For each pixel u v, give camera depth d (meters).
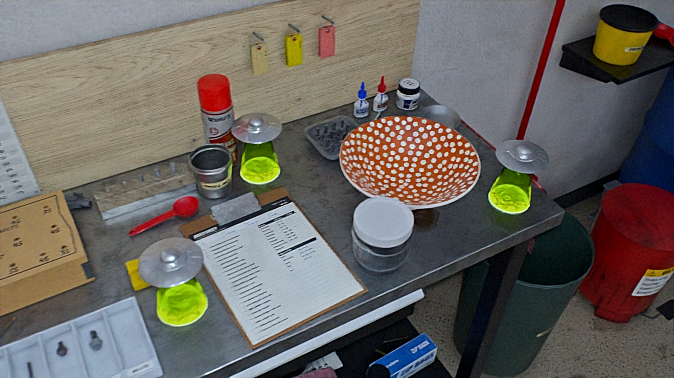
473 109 1.766
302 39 1.277
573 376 1.925
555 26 1.644
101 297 1.021
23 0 0.979
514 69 1.745
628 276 1.922
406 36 1.421
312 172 1.273
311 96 1.389
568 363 1.960
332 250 1.107
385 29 1.375
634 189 1.973
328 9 1.262
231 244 1.112
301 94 1.370
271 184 1.242
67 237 1.033
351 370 1.724
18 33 1.006
